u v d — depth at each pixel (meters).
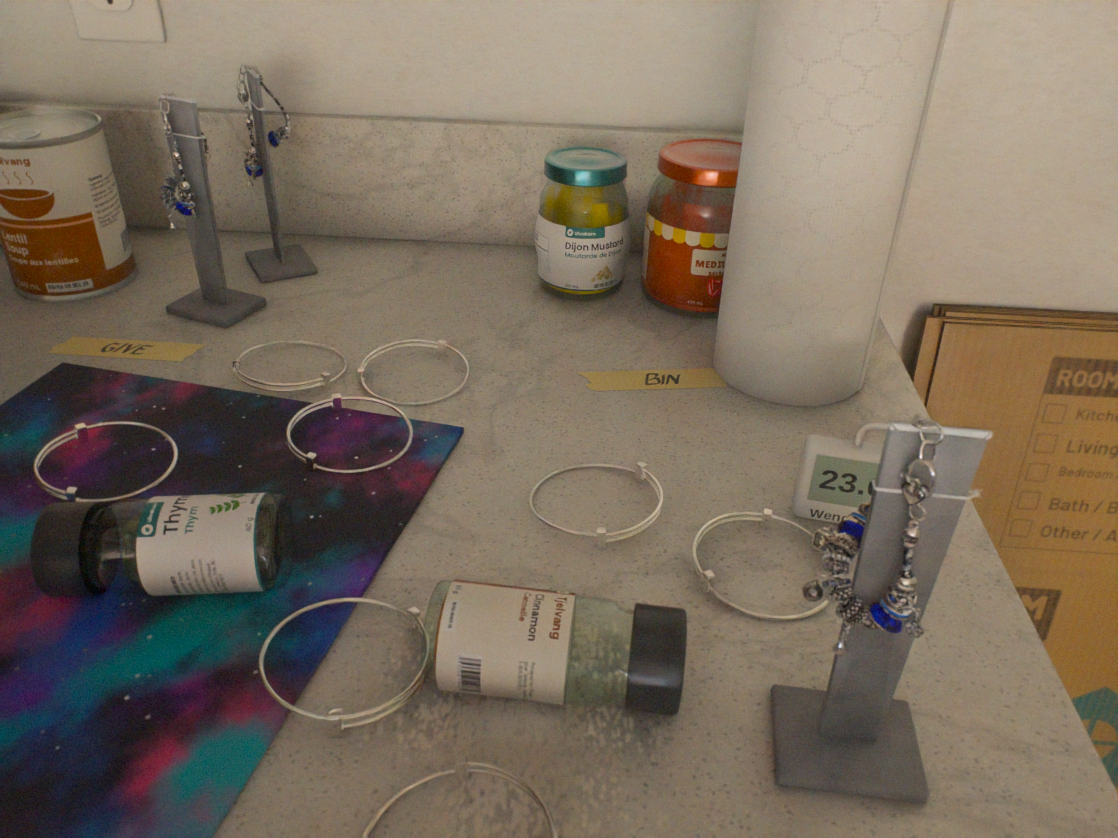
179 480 0.481
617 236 0.662
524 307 0.673
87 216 0.644
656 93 0.712
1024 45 0.674
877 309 0.549
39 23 0.717
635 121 0.724
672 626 0.349
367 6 0.693
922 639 0.403
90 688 0.365
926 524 0.292
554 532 0.459
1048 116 0.700
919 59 0.462
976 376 0.772
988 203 0.739
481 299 0.683
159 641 0.386
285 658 0.380
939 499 0.286
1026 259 0.762
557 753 0.349
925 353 0.775
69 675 0.370
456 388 0.567
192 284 0.693
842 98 0.466
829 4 0.447
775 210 0.510
